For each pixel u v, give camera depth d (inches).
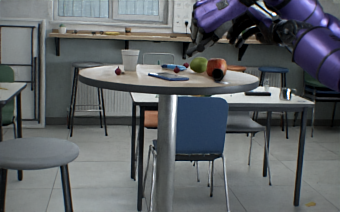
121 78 62.16
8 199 127.02
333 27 66.89
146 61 215.67
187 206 127.04
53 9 210.39
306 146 194.19
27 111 206.49
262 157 175.90
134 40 200.66
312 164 169.60
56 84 211.81
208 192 137.97
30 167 64.12
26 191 133.21
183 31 213.58
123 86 57.73
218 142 112.38
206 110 108.77
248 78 67.65
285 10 62.43
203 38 64.15
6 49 203.61
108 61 213.22
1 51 203.36
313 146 194.62
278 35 61.51
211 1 63.67
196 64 70.74
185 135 110.52
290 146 193.21
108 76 63.70
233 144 192.83
